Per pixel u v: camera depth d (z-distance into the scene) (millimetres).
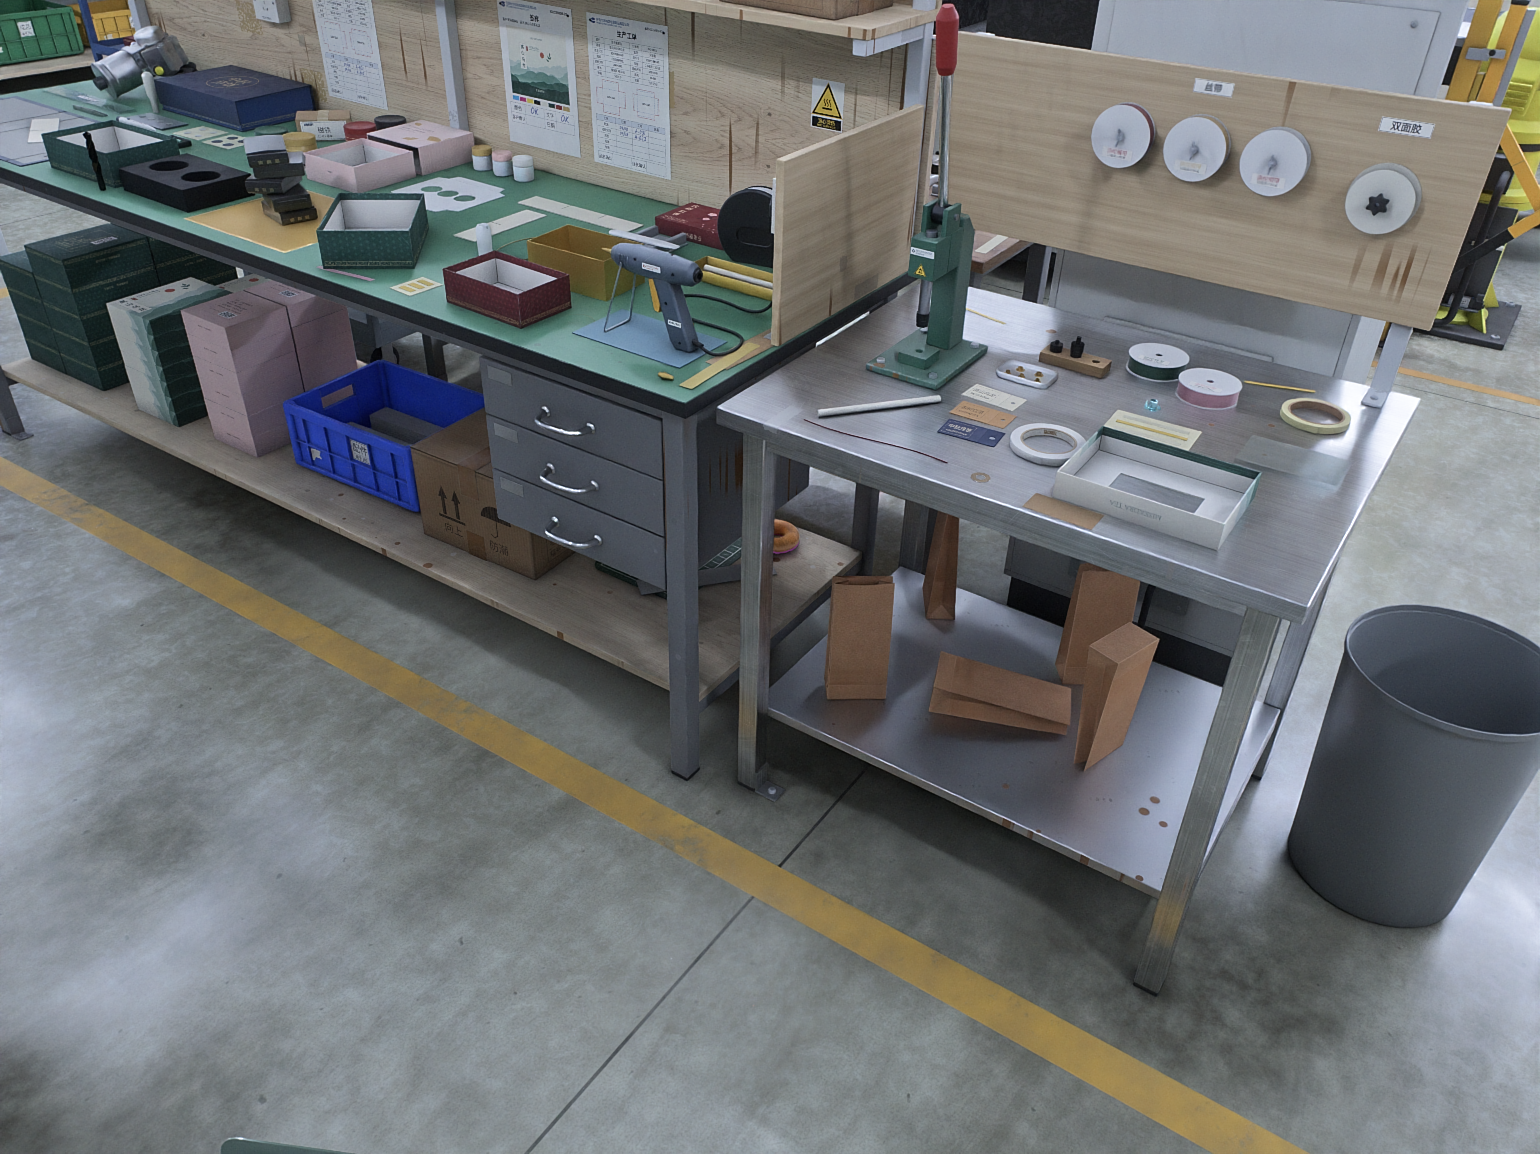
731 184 2475
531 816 2218
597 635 2378
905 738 2157
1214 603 1566
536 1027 1857
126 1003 1876
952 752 2131
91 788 2247
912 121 2113
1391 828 1957
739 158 2435
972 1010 1906
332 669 2548
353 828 2182
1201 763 1682
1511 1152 1749
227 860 2113
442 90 2808
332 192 2570
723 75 2369
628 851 2155
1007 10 4117
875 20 1970
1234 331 2234
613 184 2649
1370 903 2056
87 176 2571
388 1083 1776
